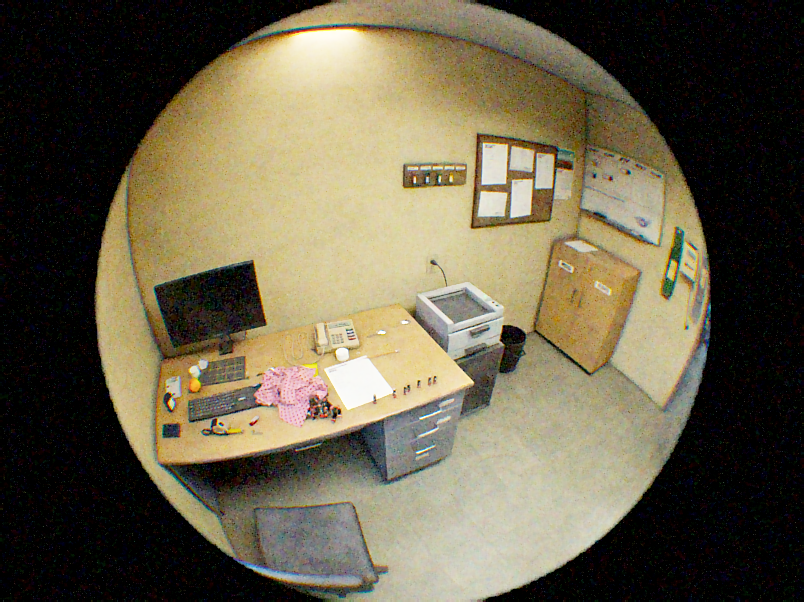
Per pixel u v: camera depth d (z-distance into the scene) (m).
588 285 2.228
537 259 2.513
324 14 0.788
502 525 1.348
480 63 1.475
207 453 0.948
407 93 1.433
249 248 1.476
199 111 0.984
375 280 1.912
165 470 0.853
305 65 1.127
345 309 1.911
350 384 1.368
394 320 1.811
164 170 1.039
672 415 1.733
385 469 1.522
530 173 2.039
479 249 2.167
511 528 1.318
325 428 1.150
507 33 1.018
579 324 2.387
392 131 1.517
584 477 1.534
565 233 2.547
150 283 1.250
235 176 1.271
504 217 2.118
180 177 1.115
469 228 2.044
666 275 1.736
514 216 2.155
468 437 1.948
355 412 1.232
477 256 2.189
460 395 1.435
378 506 1.504
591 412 2.030
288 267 1.626
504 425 2.020
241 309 1.362
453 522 1.403
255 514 0.976
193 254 1.332
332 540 0.933
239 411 1.170
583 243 2.471
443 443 1.601
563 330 2.571
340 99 1.311
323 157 1.434
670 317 1.787
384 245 1.829
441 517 1.438
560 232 2.506
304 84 1.187
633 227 2.002
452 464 1.766
